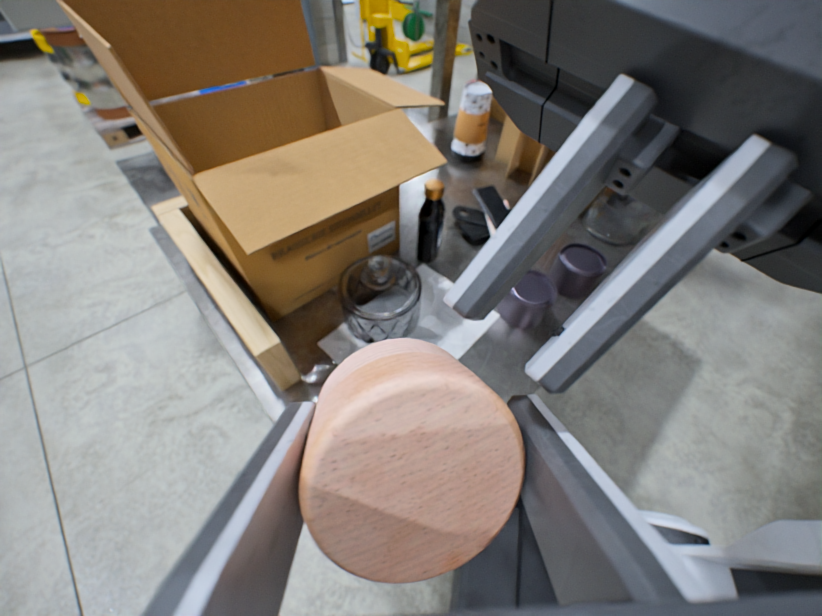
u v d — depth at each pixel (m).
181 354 1.319
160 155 0.384
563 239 0.629
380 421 0.067
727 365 1.393
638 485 1.088
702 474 1.118
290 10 0.429
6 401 1.174
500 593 0.761
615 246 0.622
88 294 1.488
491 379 0.439
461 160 0.793
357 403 0.067
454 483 0.074
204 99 0.413
